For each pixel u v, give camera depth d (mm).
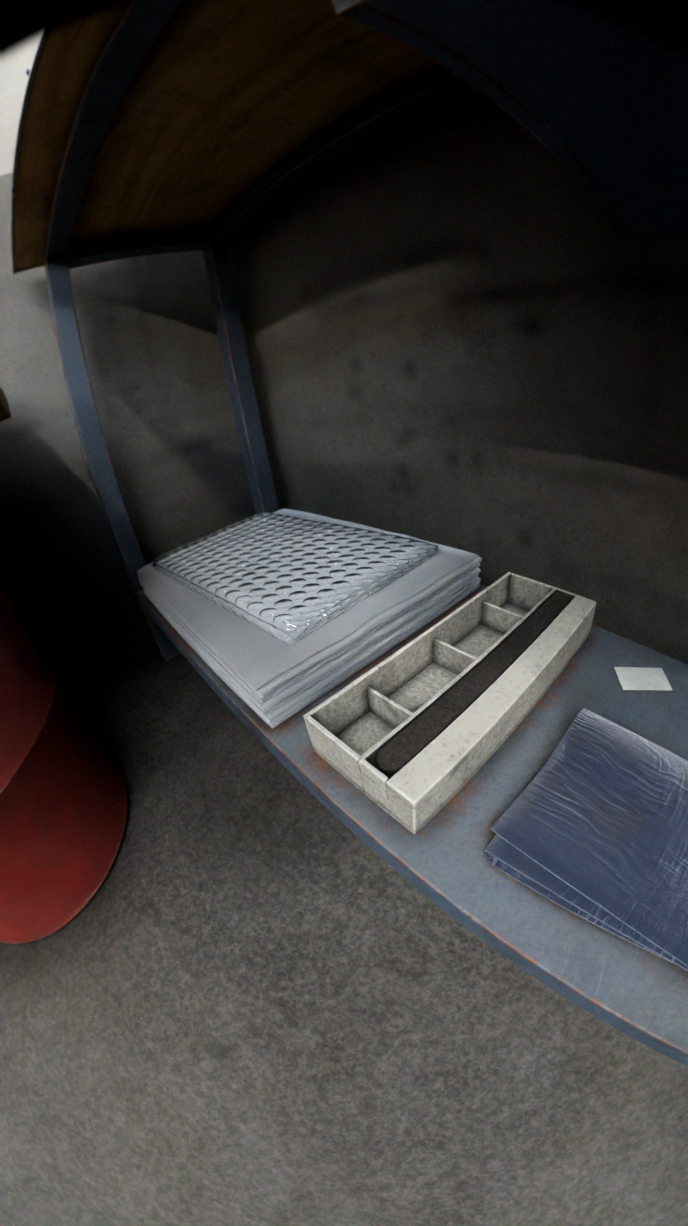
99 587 733
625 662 352
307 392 637
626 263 191
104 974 285
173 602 491
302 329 554
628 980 134
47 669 422
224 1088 193
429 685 369
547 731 304
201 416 732
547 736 299
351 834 432
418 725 274
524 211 217
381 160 250
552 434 375
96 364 535
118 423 623
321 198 346
